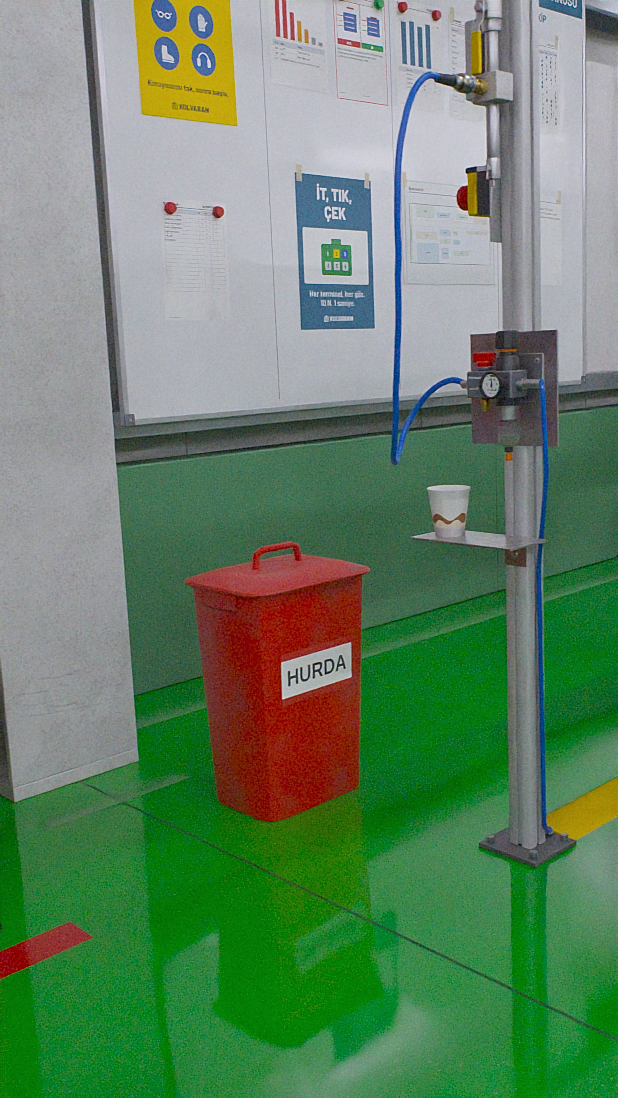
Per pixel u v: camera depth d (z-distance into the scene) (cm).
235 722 205.9
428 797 213.2
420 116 328.9
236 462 301.3
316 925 167.5
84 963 159.8
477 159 348.5
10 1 202.8
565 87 375.9
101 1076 134.4
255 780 204.7
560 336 388.1
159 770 233.6
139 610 284.2
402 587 352.9
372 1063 134.5
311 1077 132.4
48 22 208.4
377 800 212.9
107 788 225.1
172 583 290.5
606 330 439.1
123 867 189.6
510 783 188.6
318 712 208.3
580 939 160.2
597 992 147.0
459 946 159.8
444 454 360.5
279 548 209.6
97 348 222.5
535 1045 136.5
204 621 207.2
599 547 429.2
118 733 235.2
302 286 303.5
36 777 222.6
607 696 268.6
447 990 149.0
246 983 152.9
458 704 267.7
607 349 440.9
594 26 412.6
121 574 231.8
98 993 152.1
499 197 171.9
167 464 285.7
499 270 361.4
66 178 214.1
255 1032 141.7
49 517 218.8
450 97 336.9
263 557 311.3
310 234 303.6
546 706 263.3
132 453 292.2
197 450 306.8
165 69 266.6
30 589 217.5
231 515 301.9
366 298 320.8
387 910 171.0
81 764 229.6
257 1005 147.6
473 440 182.7
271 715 200.6
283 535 315.7
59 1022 145.8
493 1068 132.5
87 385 221.8
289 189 297.1
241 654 200.5
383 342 327.6
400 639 330.0
